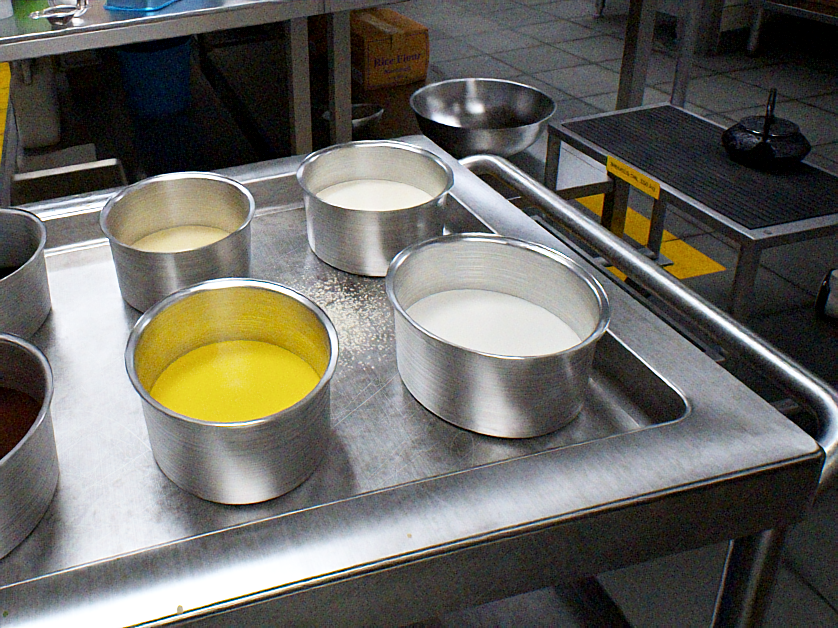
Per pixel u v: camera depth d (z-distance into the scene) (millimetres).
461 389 460
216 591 358
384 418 489
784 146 1220
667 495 386
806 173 1228
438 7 4136
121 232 667
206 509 439
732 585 450
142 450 483
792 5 2806
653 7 1634
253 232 715
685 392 444
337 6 1460
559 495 388
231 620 354
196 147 2202
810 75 2786
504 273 549
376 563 364
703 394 441
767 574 434
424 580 371
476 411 461
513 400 449
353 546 372
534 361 435
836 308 1563
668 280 569
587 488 390
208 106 2500
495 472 404
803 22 3084
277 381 498
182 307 518
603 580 1141
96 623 350
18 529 424
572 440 461
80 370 559
